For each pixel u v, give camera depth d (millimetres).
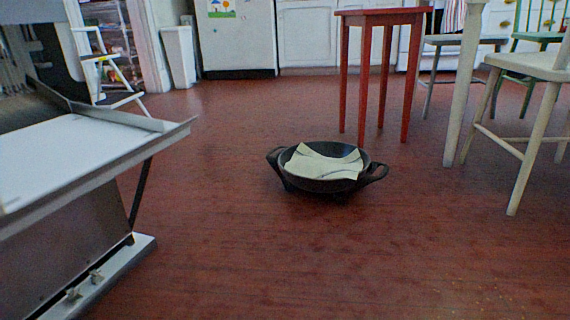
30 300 643
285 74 3424
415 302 715
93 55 1777
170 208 1126
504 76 2017
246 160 1468
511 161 1324
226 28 3087
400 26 3013
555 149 1409
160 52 2882
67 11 1821
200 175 1352
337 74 3344
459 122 1214
